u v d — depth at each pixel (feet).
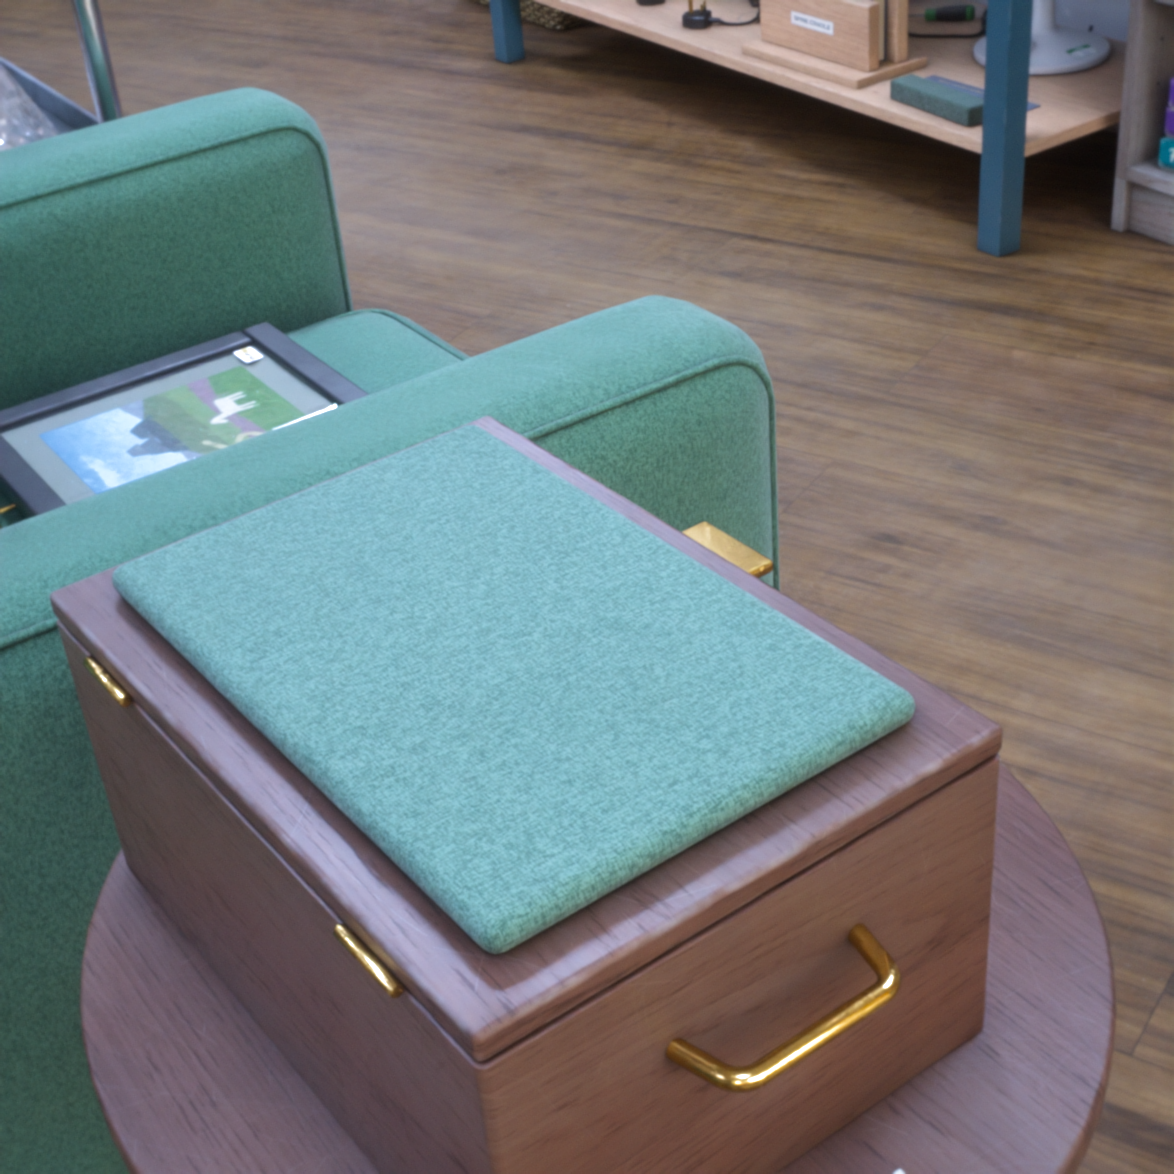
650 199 9.693
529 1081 1.803
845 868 1.981
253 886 2.168
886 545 6.686
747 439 3.846
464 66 11.880
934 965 2.180
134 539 3.264
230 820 2.137
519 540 2.389
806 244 9.031
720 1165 2.077
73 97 12.000
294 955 2.137
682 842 1.900
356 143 10.805
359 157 10.599
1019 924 2.471
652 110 10.870
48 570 3.197
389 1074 2.005
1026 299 8.311
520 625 2.224
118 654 2.318
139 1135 2.288
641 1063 1.904
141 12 13.613
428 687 2.132
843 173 9.781
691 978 1.895
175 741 2.203
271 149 5.238
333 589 2.326
